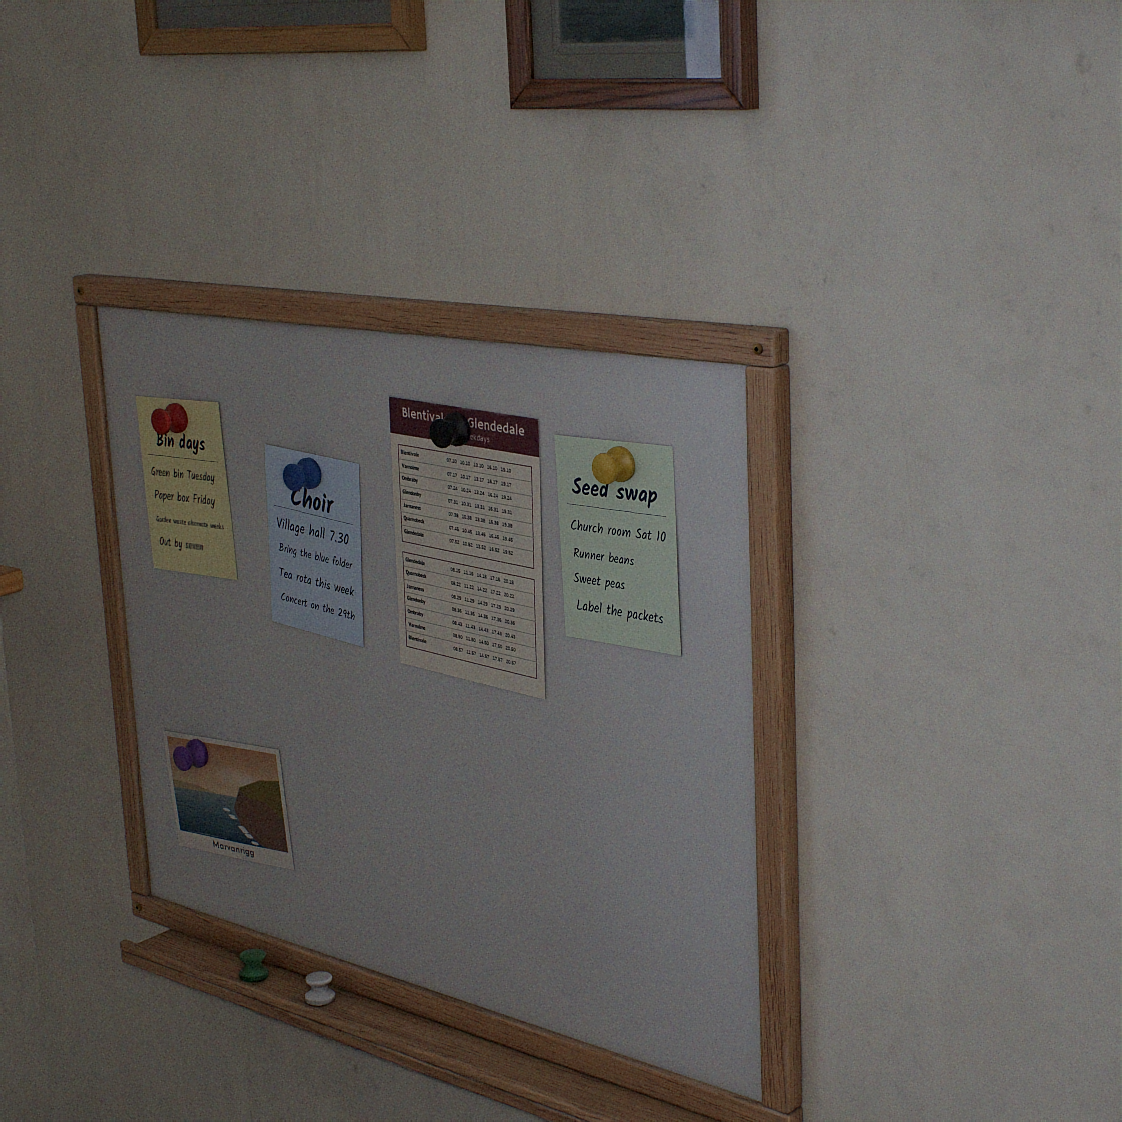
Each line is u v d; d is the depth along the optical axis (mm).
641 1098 1705
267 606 1875
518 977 1777
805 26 1439
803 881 1590
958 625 1462
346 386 1758
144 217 1891
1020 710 1446
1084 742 1421
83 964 2185
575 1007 1744
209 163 1825
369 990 1888
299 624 1853
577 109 1571
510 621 1697
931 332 1428
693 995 1662
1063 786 1438
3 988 2209
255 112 1778
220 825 1976
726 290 1523
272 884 1950
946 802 1498
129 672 2013
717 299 1530
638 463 1585
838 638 1526
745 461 1526
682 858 1640
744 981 1627
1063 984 1470
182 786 1999
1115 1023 1451
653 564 1596
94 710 2085
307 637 1851
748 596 1549
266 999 1890
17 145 1979
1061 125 1341
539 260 1623
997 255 1387
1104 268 1343
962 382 1422
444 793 1786
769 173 1481
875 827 1540
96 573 2038
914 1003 1551
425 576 1746
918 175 1410
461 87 1635
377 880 1861
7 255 2022
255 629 1891
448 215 1670
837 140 1442
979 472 1428
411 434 1722
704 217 1522
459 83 1636
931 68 1388
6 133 1985
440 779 1786
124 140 1886
